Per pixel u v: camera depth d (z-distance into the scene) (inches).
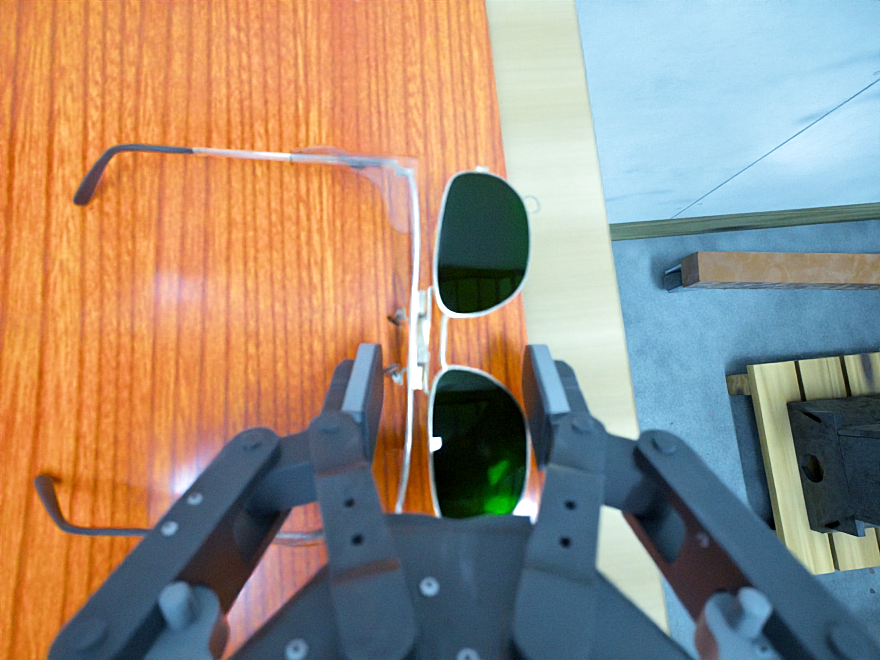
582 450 4.72
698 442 43.84
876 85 23.32
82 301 7.35
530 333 7.86
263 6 8.15
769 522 43.34
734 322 45.49
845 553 39.58
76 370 7.22
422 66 8.19
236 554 4.39
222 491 4.32
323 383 7.43
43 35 7.84
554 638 2.97
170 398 7.26
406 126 8.04
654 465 4.56
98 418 7.16
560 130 8.34
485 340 7.67
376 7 8.28
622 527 7.56
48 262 7.40
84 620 3.38
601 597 3.54
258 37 8.07
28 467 7.02
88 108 7.74
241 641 6.90
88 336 7.30
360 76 8.10
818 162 31.81
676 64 20.09
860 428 35.17
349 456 4.67
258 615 6.96
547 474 4.21
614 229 41.98
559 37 8.56
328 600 3.53
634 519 5.00
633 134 25.54
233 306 7.49
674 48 19.09
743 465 43.84
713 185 33.90
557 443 4.81
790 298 46.15
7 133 7.60
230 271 7.55
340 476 4.20
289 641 3.29
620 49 18.81
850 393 41.43
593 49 18.65
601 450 4.72
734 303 45.73
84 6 7.94
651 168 30.01
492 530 4.02
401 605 3.15
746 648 3.49
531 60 8.47
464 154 8.04
